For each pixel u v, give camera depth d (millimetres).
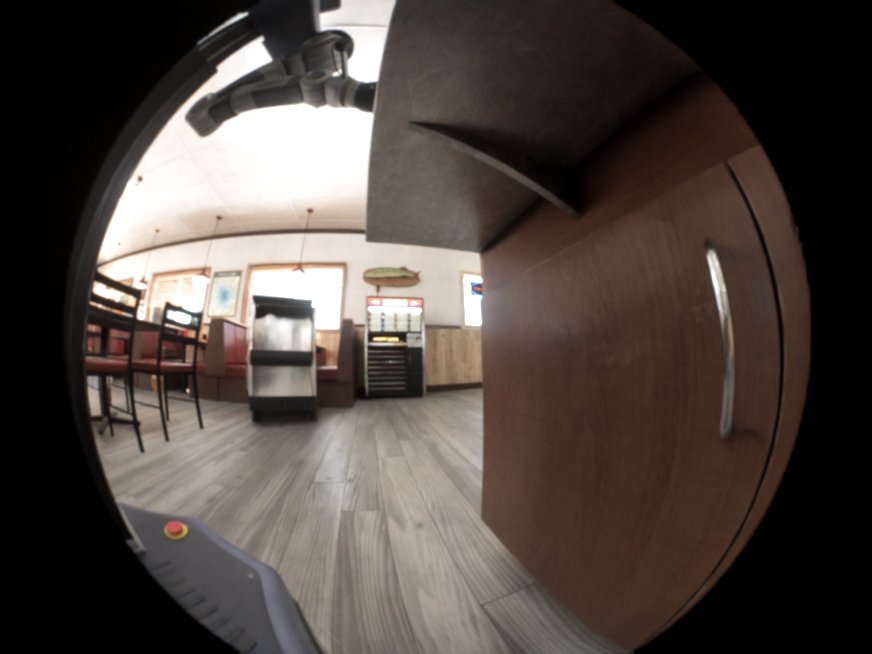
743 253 61
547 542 233
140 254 2236
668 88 62
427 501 710
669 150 107
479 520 580
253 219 2932
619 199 185
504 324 402
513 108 165
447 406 2572
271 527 433
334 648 115
